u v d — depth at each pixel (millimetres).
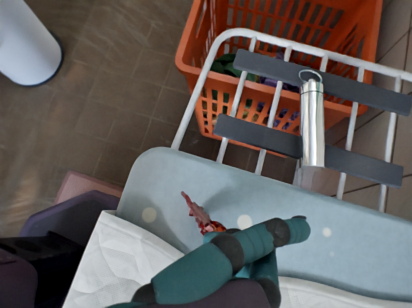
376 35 624
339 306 240
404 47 559
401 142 480
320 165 257
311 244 254
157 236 254
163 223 257
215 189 265
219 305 122
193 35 650
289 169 1164
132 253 243
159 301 119
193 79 652
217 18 869
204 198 263
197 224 246
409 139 461
